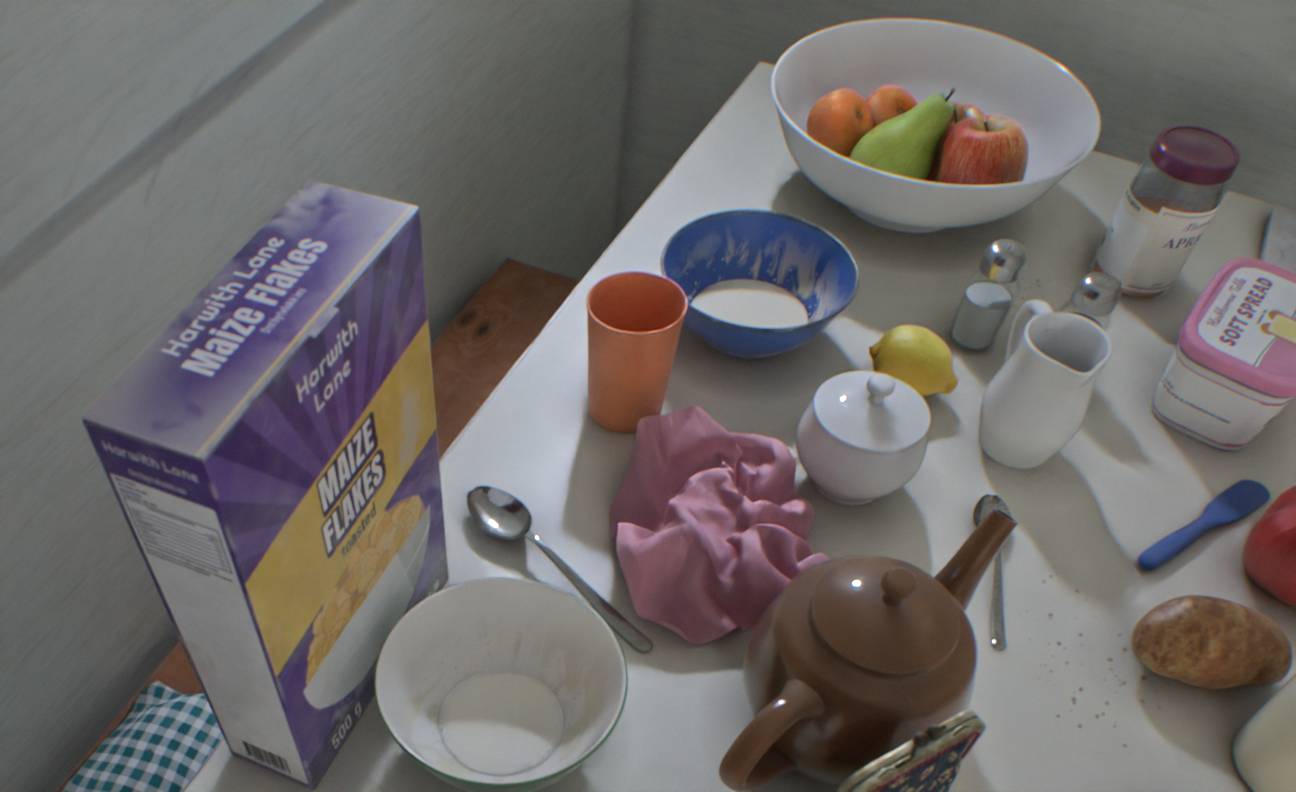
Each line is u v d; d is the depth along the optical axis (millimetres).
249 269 493
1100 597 733
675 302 768
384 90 1049
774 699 584
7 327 771
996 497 769
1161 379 804
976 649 592
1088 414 823
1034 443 759
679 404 841
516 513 781
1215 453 799
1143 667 703
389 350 543
